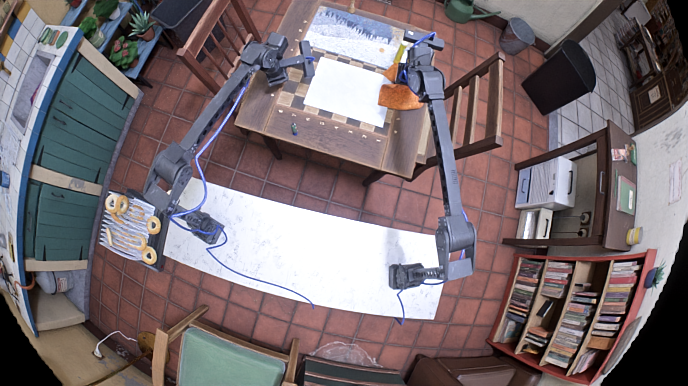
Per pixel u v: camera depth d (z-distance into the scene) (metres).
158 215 1.495
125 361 1.087
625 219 0.744
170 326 1.360
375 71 1.075
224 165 1.686
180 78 1.833
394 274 0.983
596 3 1.256
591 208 1.186
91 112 1.260
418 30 1.147
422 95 0.692
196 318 1.225
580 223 1.250
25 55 0.821
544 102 1.823
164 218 1.560
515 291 1.424
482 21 2.139
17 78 0.798
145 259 1.359
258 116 1.000
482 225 1.661
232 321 1.420
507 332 1.303
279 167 1.703
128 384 0.847
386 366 1.377
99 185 1.458
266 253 1.042
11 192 0.650
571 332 0.747
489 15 1.935
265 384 0.980
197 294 1.450
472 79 1.095
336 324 1.457
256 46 0.748
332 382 1.085
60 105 0.979
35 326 0.477
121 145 1.659
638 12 2.367
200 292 1.456
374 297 1.014
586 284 0.861
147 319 1.351
